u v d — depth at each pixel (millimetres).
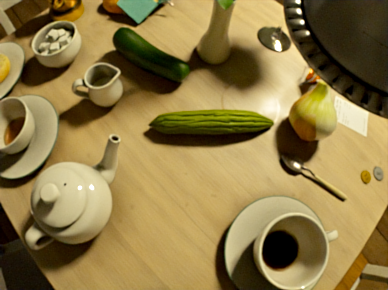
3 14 730
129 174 360
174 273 317
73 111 387
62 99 394
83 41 441
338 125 420
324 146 402
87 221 260
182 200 353
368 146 411
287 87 438
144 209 344
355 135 417
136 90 410
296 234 323
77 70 416
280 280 289
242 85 430
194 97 413
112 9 457
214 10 347
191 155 378
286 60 462
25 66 413
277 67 453
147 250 325
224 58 429
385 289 990
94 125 382
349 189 379
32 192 262
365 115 435
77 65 420
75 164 283
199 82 425
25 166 333
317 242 295
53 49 371
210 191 361
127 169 362
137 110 397
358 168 394
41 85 400
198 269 321
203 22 479
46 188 231
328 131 346
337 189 368
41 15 465
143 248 325
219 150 384
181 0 501
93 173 289
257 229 336
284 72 450
